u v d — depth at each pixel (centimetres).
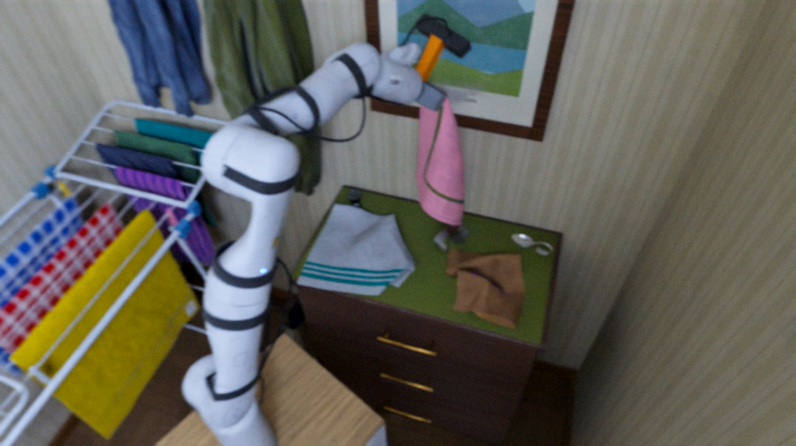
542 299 133.3
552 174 136.2
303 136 133.7
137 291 145.9
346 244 146.3
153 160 154.5
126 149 156.8
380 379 169.3
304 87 75.3
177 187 148.6
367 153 152.4
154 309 155.2
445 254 144.1
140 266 144.7
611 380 143.6
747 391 68.5
